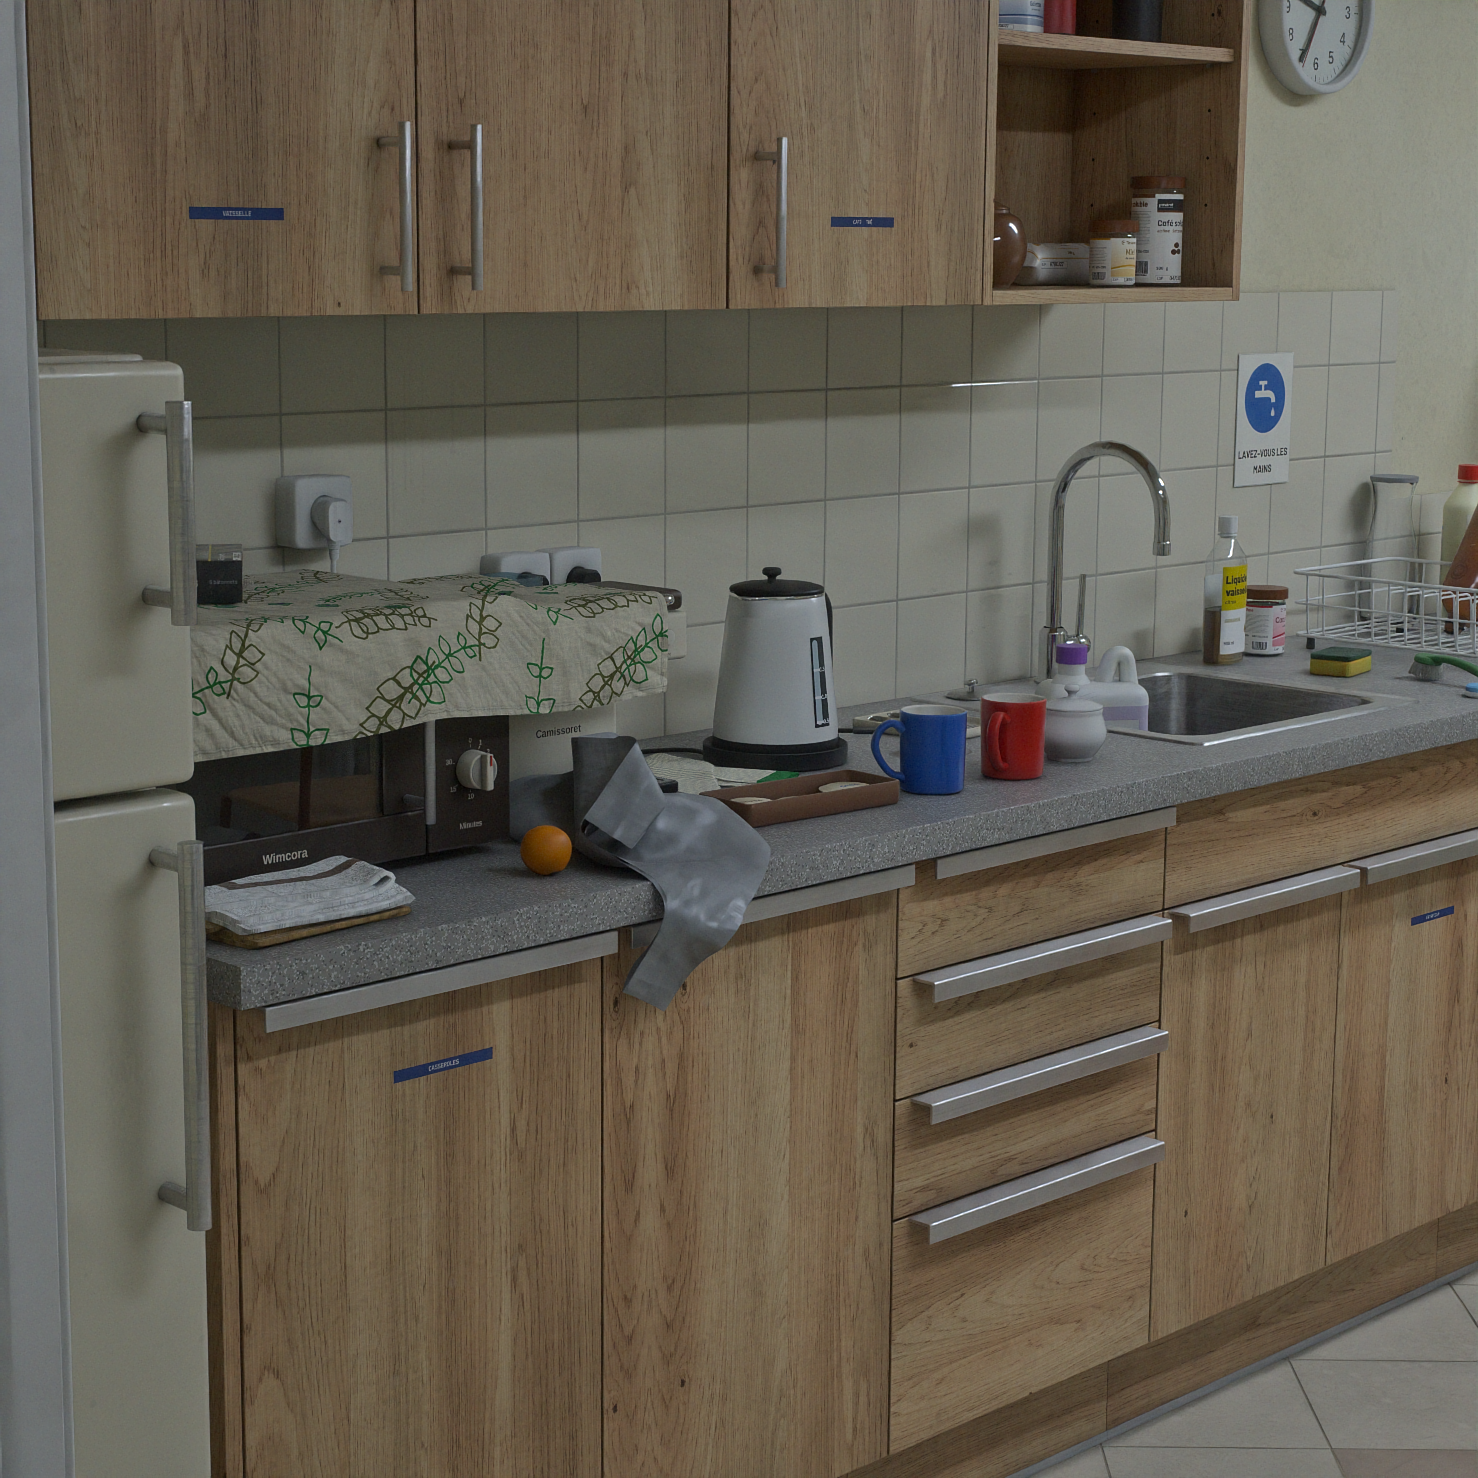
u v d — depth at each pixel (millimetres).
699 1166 3067
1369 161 4742
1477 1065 4213
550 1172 2913
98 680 2402
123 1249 2494
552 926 2817
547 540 3565
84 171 2683
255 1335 2672
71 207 2678
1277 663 4433
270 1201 2664
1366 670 4350
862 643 4002
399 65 2923
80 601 2380
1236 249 3974
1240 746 3708
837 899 3118
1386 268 4819
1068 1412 3711
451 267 3003
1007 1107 3433
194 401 3172
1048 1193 3456
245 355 3212
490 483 3488
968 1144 3389
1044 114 4094
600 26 3106
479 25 2989
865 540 3979
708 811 3035
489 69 3006
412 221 2960
